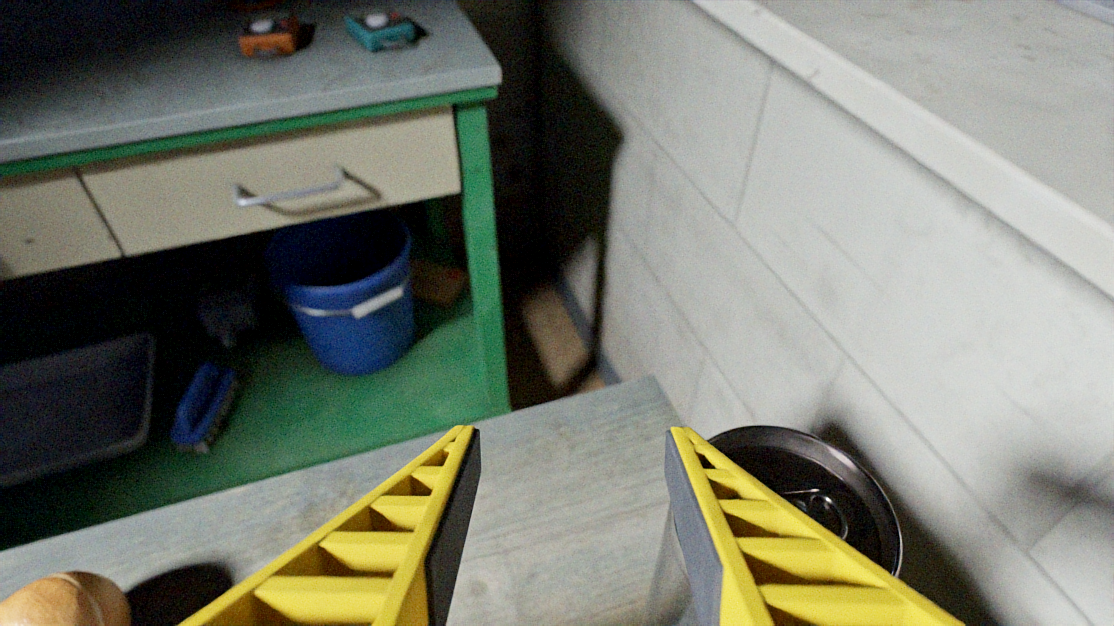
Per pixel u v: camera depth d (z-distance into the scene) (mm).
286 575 88
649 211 1074
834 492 192
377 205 865
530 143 1596
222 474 1143
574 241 1515
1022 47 386
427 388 1274
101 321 1422
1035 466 500
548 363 1580
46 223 747
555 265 1708
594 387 1525
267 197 768
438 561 94
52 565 339
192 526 354
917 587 659
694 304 994
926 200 541
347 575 94
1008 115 328
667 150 963
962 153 316
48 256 773
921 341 580
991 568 563
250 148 763
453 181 877
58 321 1424
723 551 89
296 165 794
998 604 565
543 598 323
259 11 907
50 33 862
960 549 592
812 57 400
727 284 885
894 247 586
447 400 1252
